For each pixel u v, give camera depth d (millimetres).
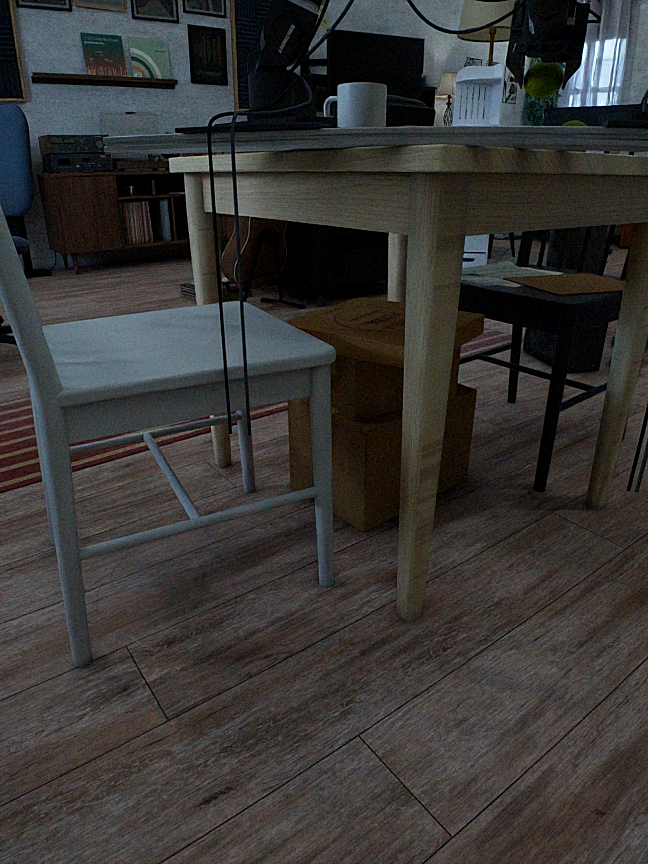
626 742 768
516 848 645
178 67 4595
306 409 1271
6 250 642
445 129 659
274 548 1187
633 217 999
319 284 3090
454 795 707
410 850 647
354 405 1162
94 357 865
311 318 1251
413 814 686
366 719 813
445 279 745
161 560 1150
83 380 771
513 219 809
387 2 5491
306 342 930
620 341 1162
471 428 1381
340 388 1198
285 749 769
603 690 850
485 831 665
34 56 3988
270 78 745
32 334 687
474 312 1408
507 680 873
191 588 1073
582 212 902
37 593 1056
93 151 4038
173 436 1669
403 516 920
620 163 853
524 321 1307
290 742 779
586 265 2480
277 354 871
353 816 685
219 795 709
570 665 897
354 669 897
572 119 1513
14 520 1278
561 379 1269
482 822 675
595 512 1300
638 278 1097
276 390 885
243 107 4991
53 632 965
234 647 939
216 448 1490
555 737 780
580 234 2437
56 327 1034
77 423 759
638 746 761
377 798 705
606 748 761
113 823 673
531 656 916
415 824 675
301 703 839
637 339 1134
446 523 1267
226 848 649
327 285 3120
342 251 3154
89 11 4087
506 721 806
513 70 909
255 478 1454
